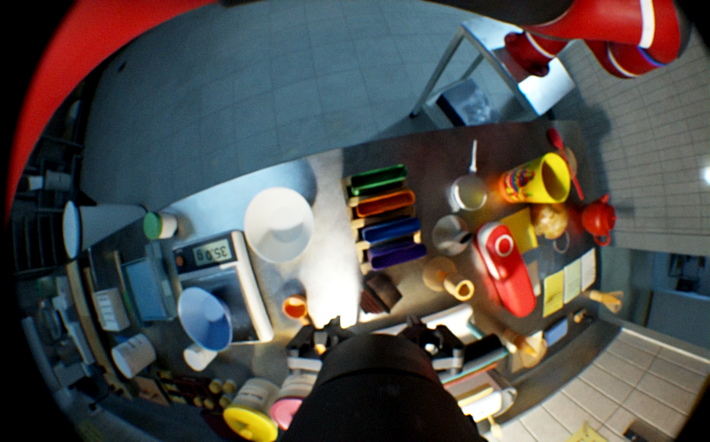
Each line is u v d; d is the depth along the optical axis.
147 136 1.089
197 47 1.123
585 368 0.312
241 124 1.182
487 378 0.281
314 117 1.228
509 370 0.395
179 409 0.317
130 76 1.022
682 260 1.517
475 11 0.068
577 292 0.423
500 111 1.344
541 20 0.073
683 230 0.403
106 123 0.996
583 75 0.889
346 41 1.245
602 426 0.141
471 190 0.374
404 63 1.282
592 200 0.431
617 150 0.843
